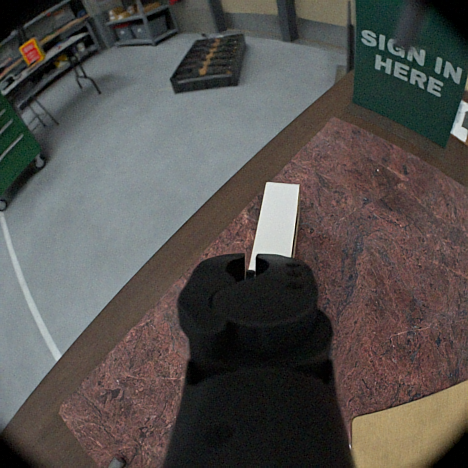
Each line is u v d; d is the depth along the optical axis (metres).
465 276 0.280
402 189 0.372
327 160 0.426
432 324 0.265
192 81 1.936
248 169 0.448
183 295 0.122
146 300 0.364
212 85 1.954
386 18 0.288
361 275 0.322
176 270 0.379
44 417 0.284
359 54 0.391
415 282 0.299
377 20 0.304
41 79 3.278
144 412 0.281
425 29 0.251
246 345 0.101
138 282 0.380
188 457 0.055
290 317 0.101
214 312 0.111
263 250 0.289
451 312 0.264
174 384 0.296
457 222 0.322
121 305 0.366
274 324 0.098
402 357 0.257
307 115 0.497
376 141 0.430
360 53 0.388
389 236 0.339
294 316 0.102
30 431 0.269
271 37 2.446
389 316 0.287
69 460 0.244
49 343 1.137
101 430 0.270
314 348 0.100
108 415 0.282
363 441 0.214
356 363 0.270
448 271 0.292
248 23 2.540
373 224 0.353
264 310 0.108
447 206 0.339
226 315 0.105
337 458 0.050
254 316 0.103
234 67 1.842
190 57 2.146
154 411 0.280
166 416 0.275
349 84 0.540
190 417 0.072
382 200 0.369
